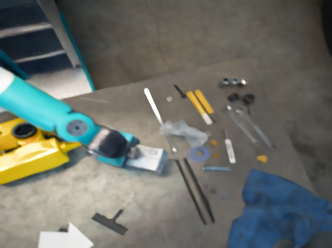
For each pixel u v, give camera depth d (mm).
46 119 612
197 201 947
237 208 983
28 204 934
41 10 1231
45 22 1223
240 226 967
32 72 1701
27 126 849
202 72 1061
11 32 1205
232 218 976
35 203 936
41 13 1229
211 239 959
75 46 1753
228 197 988
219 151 1014
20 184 943
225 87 1057
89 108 1005
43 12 1230
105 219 933
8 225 918
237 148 1020
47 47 1474
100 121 1000
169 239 949
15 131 842
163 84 1041
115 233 939
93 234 933
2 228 915
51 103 616
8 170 821
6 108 604
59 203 942
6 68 1423
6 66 1422
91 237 931
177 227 957
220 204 981
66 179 957
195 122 1025
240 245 950
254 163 1016
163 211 963
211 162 1004
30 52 1462
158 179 980
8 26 1207
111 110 1010
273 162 1022
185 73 1055
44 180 951
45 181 951
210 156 1008
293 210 957
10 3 931
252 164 1014
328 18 1889
